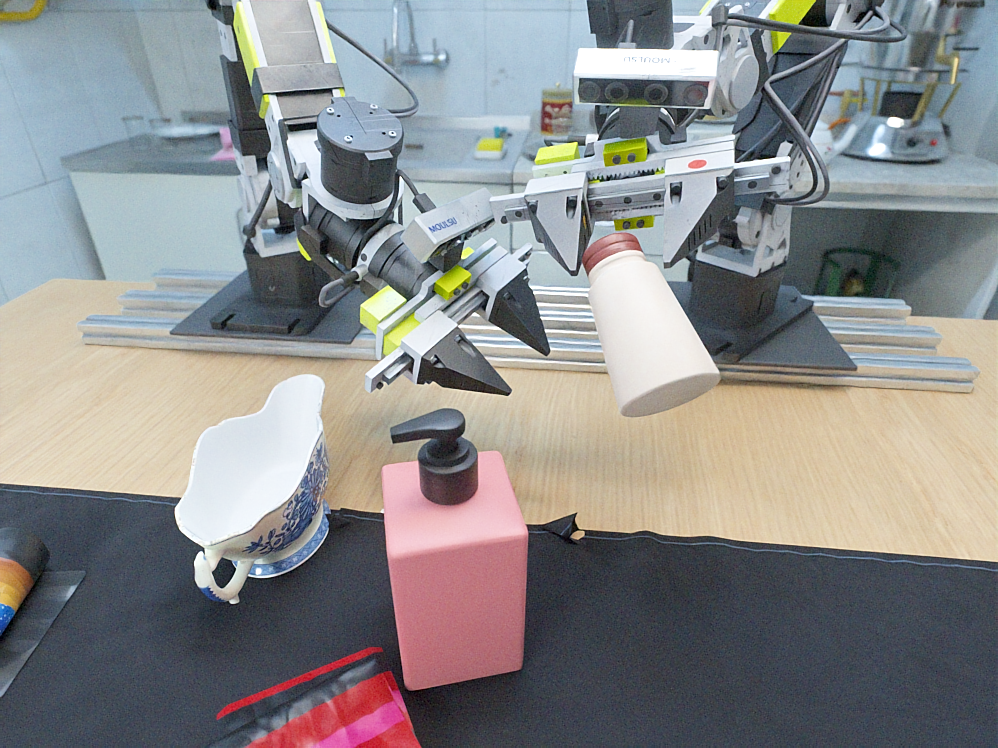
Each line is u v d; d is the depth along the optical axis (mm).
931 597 450
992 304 1727
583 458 590
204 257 1719
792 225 2034
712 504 536
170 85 2063
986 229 1523
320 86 543
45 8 1630
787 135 632
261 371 731
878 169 1482
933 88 1582
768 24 456
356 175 444
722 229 686
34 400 678
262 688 391
